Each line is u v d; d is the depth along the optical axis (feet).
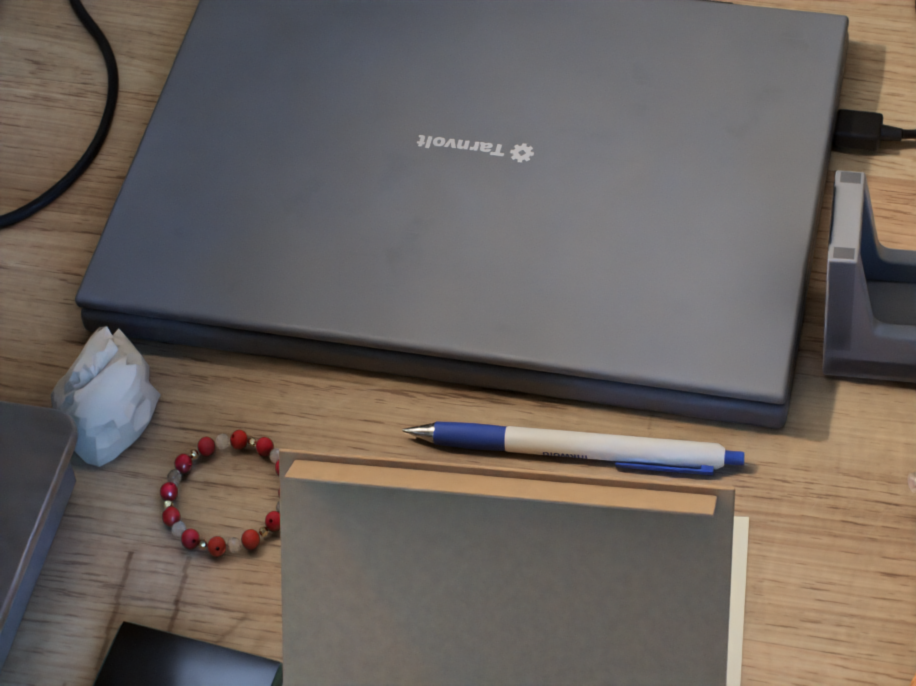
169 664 2.811
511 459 2.998
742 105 3.268
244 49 3.435
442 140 3.277
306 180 3.251
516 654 2.568
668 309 3.042
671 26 3.384
